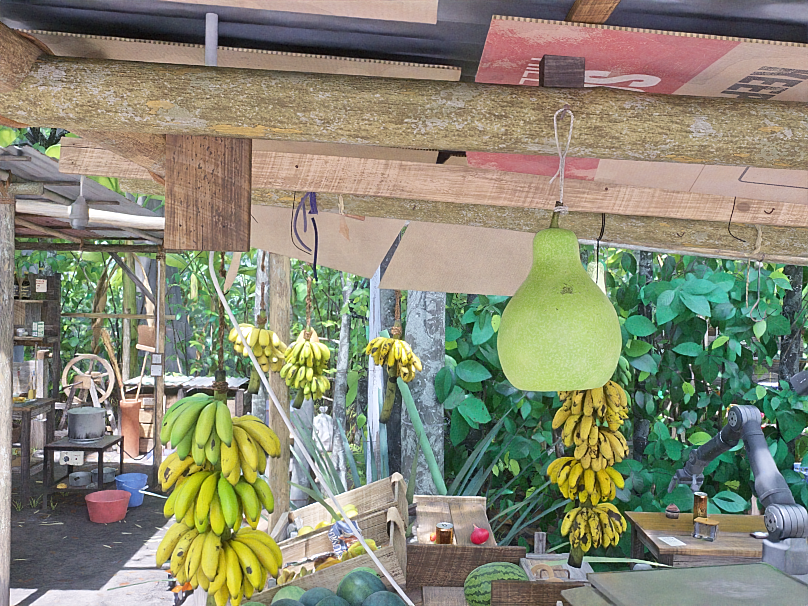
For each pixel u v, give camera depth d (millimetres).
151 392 8449
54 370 6336
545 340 822
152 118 911
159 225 4045
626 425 4299
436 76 1033
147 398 7836
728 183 1503
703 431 4567
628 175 1515
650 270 4296
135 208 5154
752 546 3118
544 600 1812
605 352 829
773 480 2727
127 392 7975
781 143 897
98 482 5902
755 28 905
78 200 1611
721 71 923
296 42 1079
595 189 1575
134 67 905
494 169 1562
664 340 4899
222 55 1023
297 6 818
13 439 8190
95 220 4016
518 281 2213
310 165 1580
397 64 994
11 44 847
